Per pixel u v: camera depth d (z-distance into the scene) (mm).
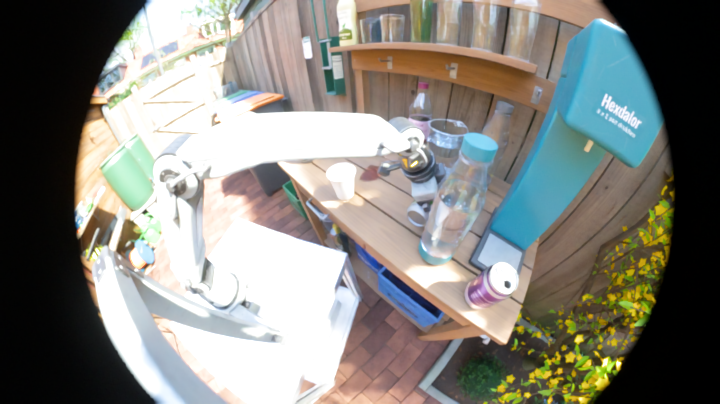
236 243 622
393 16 499
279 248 614
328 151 217
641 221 152
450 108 602
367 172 616
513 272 239
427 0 333
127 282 52
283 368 332
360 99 796
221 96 2123
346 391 663
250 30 1272
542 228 294
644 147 54
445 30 429
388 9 492
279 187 1810
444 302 315
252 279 478
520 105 418
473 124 574
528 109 406
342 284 1150
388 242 423
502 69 340
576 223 423
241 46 1687
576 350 176
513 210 333
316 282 527
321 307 470
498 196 516
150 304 81
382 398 633
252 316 362
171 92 1647
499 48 359
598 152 151
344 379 715
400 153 273
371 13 538
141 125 1407
